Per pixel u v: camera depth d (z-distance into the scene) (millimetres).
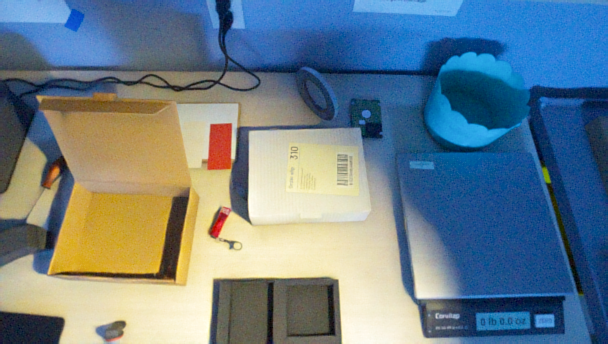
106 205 713
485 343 634
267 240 698
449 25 751
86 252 675
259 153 699
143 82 834
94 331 623
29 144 767
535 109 918
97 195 721
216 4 667
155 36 778
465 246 662
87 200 707
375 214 726
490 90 802
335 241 701
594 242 787
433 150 789
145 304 644
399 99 841
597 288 725
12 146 731
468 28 758
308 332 628
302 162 693
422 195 700
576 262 778
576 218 785
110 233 691
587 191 836
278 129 799
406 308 655
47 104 546
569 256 1110
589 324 1034
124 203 716
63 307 637
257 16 730
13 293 644
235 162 759
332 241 701
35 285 650
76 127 593
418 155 736
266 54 835
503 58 844
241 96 832
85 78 841
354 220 715
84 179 665
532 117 930
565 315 657
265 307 643
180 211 713
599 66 867
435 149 790
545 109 928
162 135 601
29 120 779
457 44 803
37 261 668
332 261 685
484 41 793
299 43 802
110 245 682
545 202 702
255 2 698
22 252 623
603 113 929
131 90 831
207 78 850
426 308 628
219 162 748
